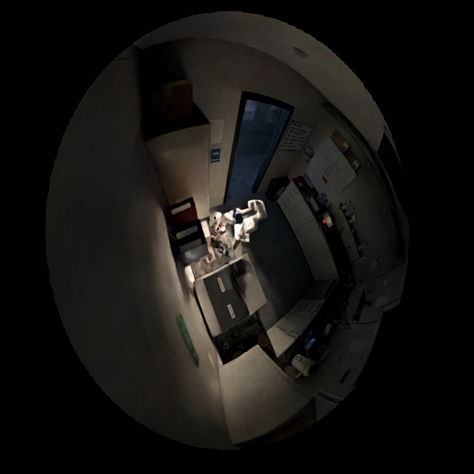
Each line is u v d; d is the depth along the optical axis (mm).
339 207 1767
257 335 1146
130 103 253
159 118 512
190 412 98
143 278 241
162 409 57
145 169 466
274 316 2038
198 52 409
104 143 133
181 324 359
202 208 1383
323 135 1553
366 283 1106
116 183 197
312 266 2341
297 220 2503
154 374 111
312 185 2205
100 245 118
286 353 1068
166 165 703
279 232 2765
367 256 1214
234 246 2104
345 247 1781
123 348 85
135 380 64
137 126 371
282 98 1042
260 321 1214
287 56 340
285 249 2623
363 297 957
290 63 481
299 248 2698
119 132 202
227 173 1984
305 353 1060
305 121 1480
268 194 2991
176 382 148
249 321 1174
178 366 199
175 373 169
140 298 196
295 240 2763
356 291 1345
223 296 887
